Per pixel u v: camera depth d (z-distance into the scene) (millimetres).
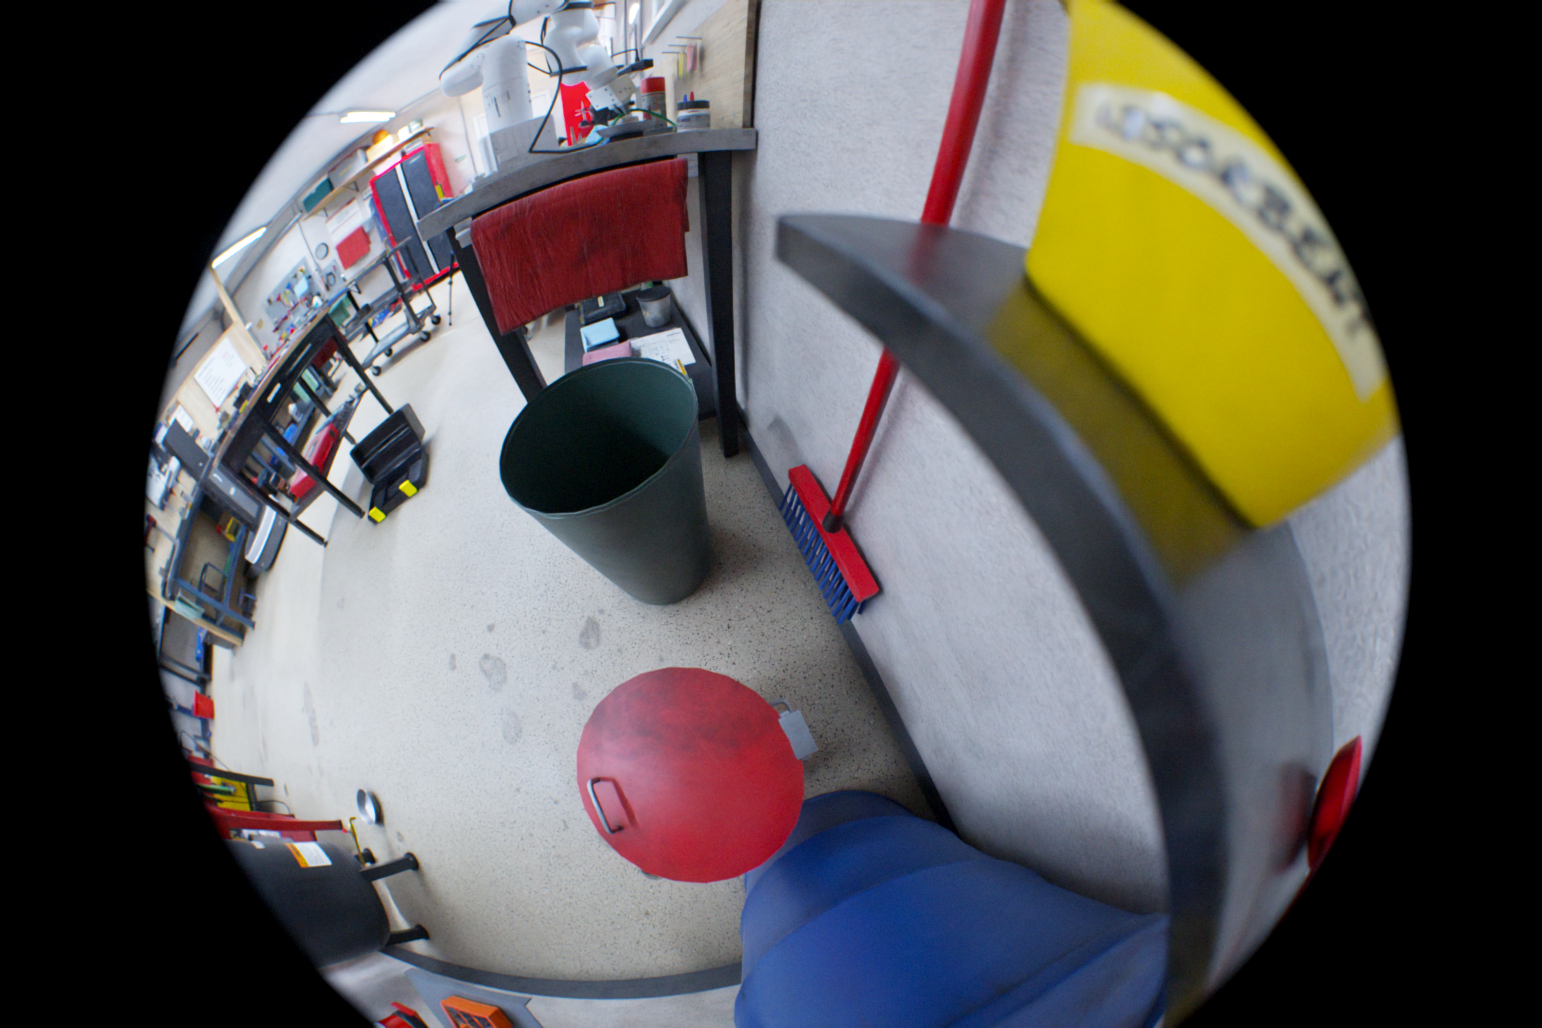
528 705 726
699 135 298
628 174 288
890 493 472
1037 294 67
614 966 391
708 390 1003
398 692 651
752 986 174
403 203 1186
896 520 482
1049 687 282
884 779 711
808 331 499
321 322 480
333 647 637
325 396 1478
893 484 458
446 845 463
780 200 384
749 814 348
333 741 464
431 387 1318
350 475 1021
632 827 325
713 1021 235
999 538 310
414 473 1003
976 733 433
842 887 288
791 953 198
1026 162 109
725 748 385
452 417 1192
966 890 207
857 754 741
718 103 311
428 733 621
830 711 788
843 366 455
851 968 145
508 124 173
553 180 270
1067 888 234
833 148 243
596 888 519
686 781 359
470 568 879
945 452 343
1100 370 51
